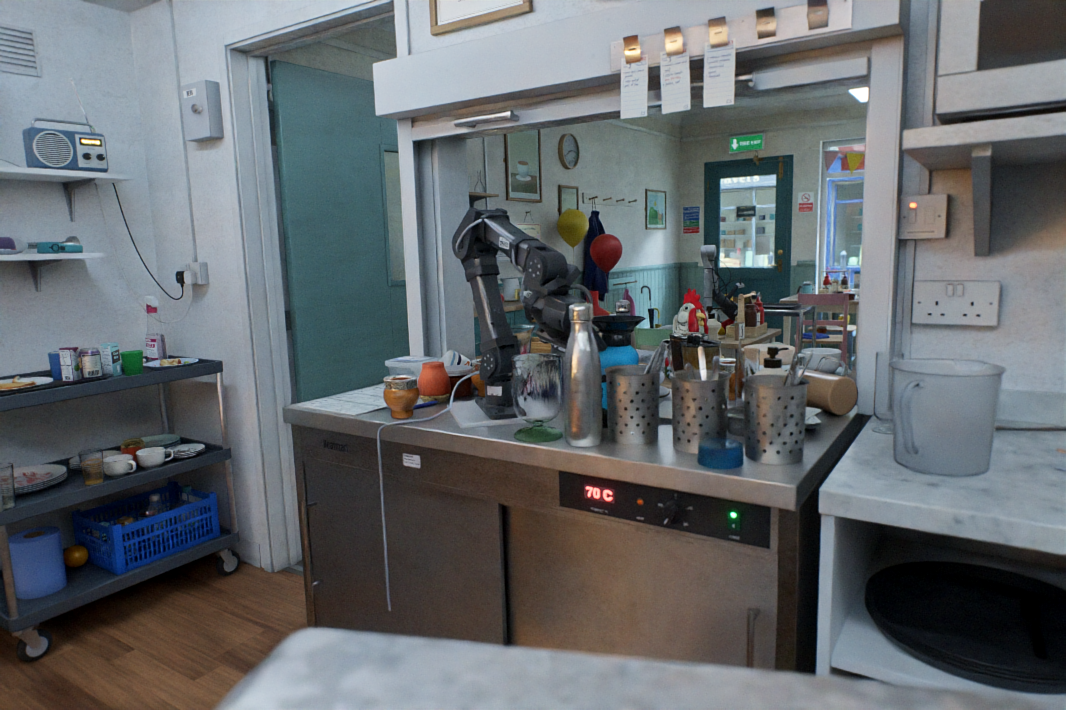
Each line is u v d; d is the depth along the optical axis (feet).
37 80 8.596
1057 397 4.409
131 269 9.652
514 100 6.069
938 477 3.536
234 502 9.216
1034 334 4.482
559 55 5.419
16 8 8.374
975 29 3.255
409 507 5.121
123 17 9.379
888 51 4.462
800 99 22.627
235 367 9.243
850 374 6.255
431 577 5.097
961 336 4.703
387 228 10.538
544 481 4.404
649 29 5.004
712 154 24.708
